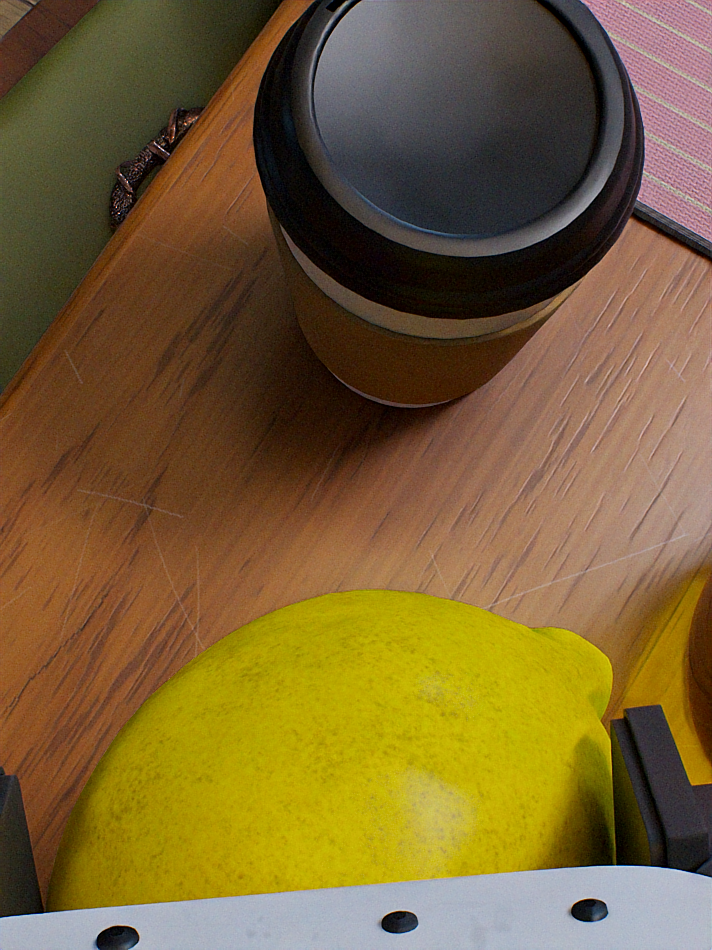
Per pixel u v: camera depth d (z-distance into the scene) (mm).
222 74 705
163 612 395
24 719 388
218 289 412
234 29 710
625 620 399
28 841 267
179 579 397
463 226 306
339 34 311
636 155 317
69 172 693
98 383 406
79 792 385
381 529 401
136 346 408
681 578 401
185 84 703
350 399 408
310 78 307
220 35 709
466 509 403
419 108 310
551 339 413
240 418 405
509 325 334
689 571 402
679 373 412
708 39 429
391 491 403
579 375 411
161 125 699
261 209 417
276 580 397
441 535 401
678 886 193
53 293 681
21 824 264
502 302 312
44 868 381
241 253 414
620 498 405
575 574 401
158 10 710
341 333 348
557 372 411
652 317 415
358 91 309
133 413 405
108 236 687
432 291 309
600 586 400
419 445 406
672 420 410
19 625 393
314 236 311
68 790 385
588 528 403
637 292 417
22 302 680
